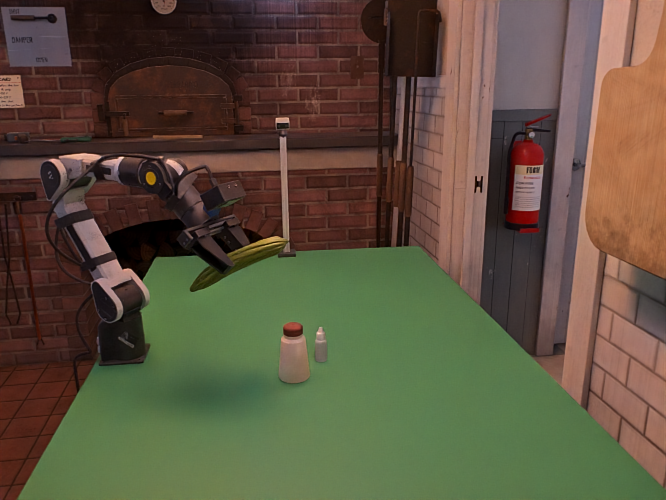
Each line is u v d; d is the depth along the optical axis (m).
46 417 2.460
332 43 2.965
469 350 1.246
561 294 2.994
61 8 2.732
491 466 0.870
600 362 1.397
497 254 2.790
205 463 0.884
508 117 2.607
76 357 1.231
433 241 2.571
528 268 2.836
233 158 2.799
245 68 2.933
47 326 2.889
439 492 0.816
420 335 1.322
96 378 1.145
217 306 1.509
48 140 2.678
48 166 1.140
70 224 1.180
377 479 0.844
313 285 1.657
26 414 2.484
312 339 1.308
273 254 1.044
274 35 2.912
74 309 2.887
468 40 2.137
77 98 2.850
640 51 1.203
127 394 1.084
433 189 2.534
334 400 1.055
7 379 2.783
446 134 2.286
